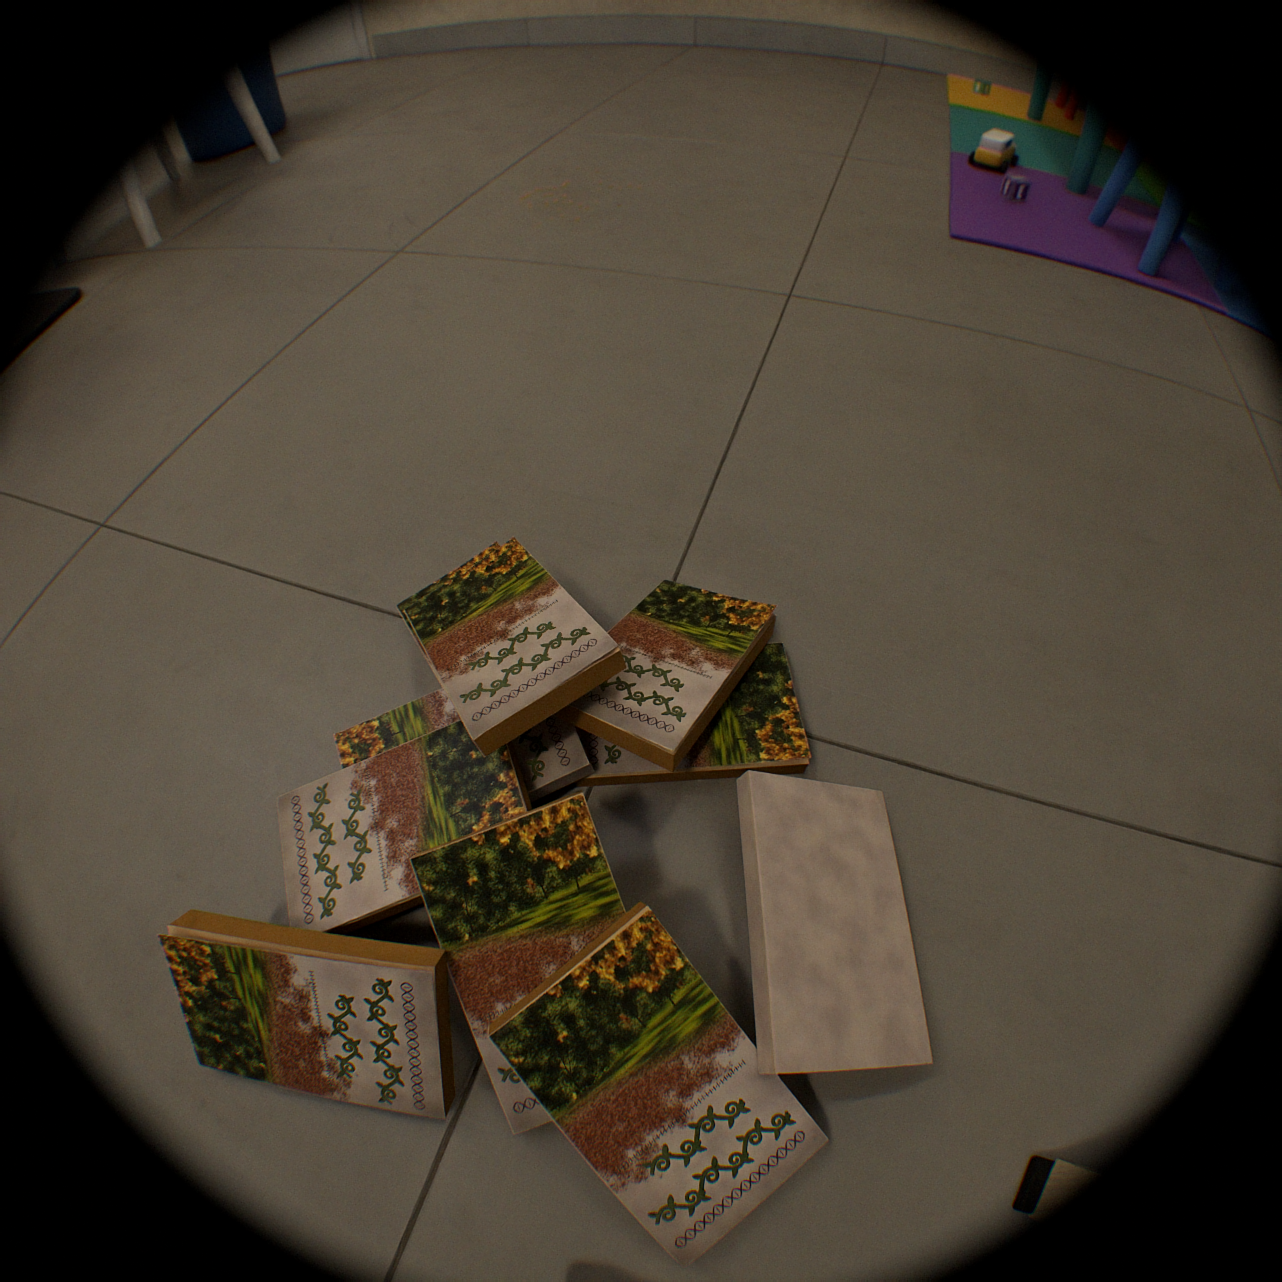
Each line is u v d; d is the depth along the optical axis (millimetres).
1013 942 382
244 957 319
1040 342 766
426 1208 313
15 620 570
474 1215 311
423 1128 338
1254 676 480
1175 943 370
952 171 1109
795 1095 343
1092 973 367
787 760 441
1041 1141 315
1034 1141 316
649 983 317
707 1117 306
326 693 508
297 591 571
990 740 463
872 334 776
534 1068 298
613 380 733
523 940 341
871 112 1379
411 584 569
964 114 1380
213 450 701
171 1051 357
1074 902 393
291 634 543
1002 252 919
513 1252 300
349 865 386
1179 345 775
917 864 415
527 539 595
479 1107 344
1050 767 448
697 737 416
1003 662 500
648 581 561
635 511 610
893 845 423
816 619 531
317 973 318
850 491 615
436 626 453
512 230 995
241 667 525
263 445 699
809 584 552
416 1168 325
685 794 450
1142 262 869
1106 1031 346
